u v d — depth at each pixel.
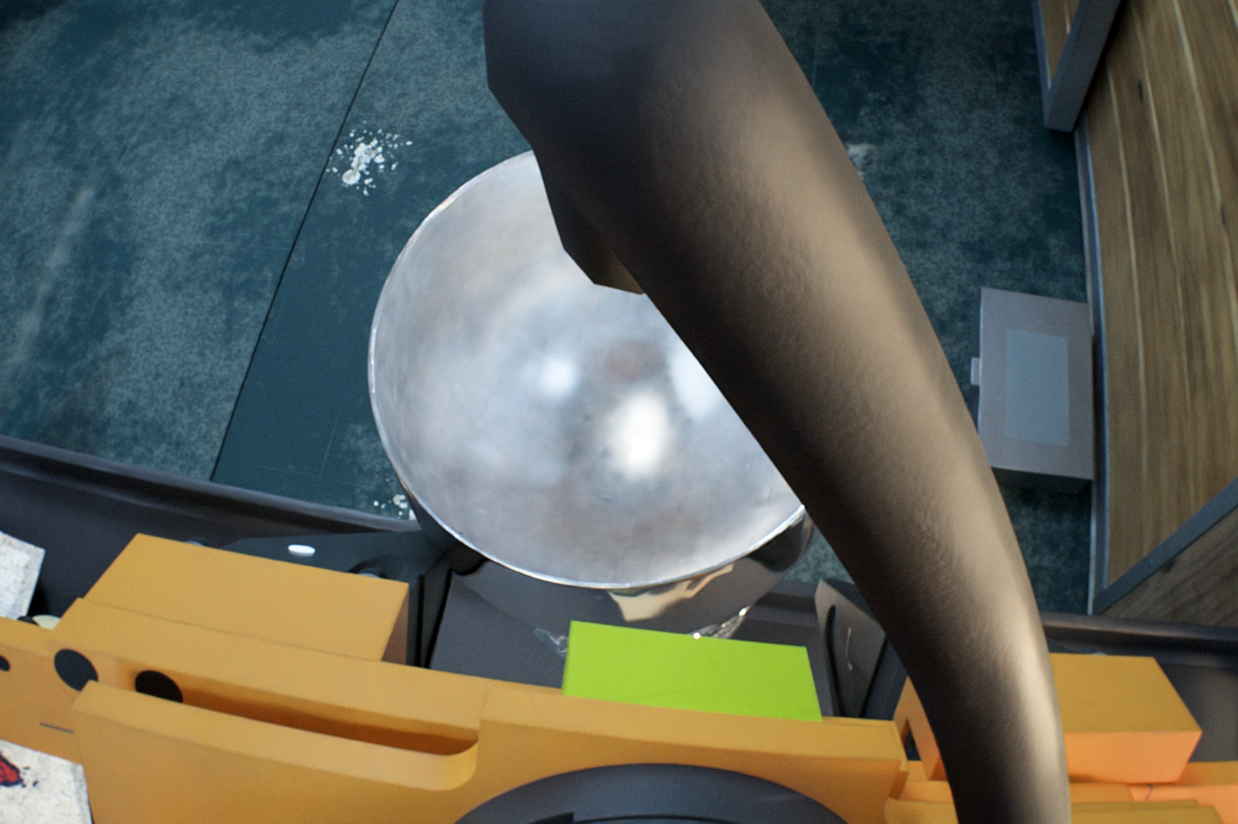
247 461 1.401
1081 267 1.431
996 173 1.516
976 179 1.514
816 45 1.657
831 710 0.385
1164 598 0.962
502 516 0.220
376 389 0.173
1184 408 1.015
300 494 1.372
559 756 0.102
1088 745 0.127
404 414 0.202
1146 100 1.214
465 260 0.205
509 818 0.099
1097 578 1.214
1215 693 0.368
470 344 0.222
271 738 0.107
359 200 1.586
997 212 1.484
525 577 0.157
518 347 0.230
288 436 1.413
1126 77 1.304
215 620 0.126
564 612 0.168
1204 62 1.001
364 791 0.105
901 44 1.648
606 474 0.233
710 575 0.156
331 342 1.474
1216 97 0.966
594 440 0.235
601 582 0.215
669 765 0.101
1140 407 1.160
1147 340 1.163
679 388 0.235
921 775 0.130
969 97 1.588
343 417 1.419
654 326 0.234
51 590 0.431
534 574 0.155
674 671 0.113
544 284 0.227
